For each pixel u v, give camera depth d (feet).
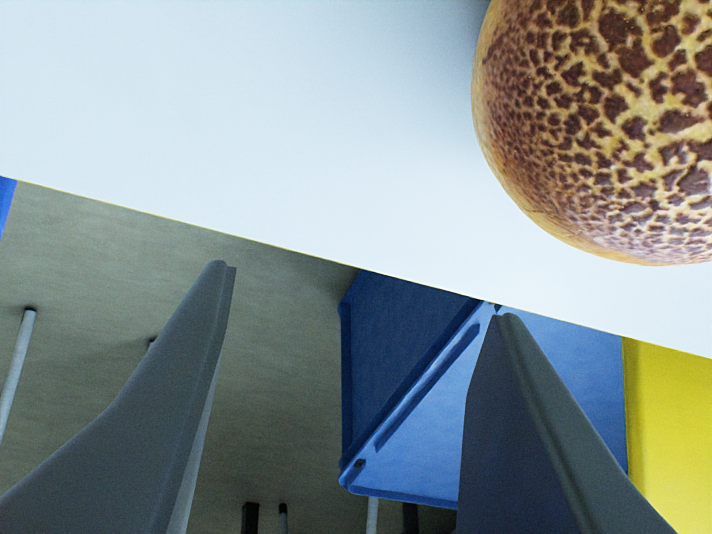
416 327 4.379
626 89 0.723
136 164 1.052
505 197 1.107
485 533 0.316
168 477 0.233
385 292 4.863
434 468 4.710
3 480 6.956
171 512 0.223
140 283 5.248
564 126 0.759
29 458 6.724
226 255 5.080
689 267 1.217
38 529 0.208
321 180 1.078
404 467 4.695
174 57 0.940
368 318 5.023
